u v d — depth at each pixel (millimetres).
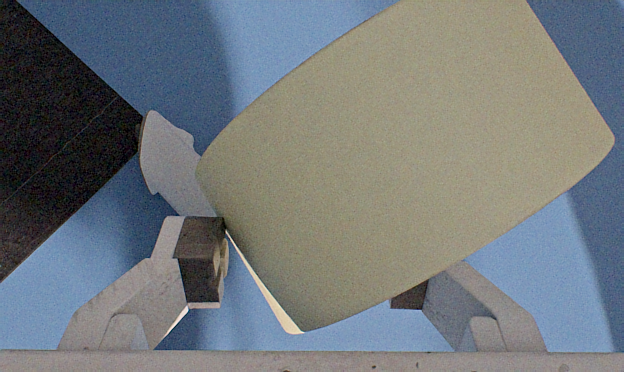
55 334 415
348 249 103
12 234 426
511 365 85
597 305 457
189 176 415
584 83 508
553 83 108
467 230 97
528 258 462
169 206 446
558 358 87
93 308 102
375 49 99
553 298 455
